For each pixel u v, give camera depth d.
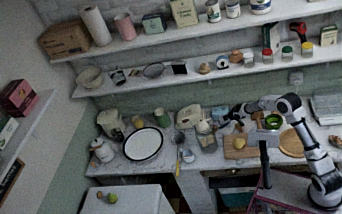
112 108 2.352
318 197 1.466
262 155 1.472
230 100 2.248
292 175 1.706
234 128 2.087
